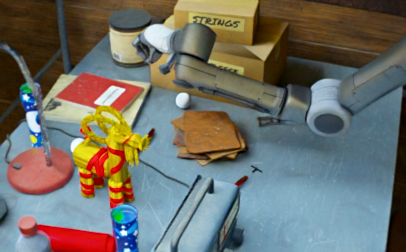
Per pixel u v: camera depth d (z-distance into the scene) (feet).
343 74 6.019
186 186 4.651
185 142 4.978
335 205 4.487
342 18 5.971
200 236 3.548
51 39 7.333
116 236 3.631
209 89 4.352
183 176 4.756
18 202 4.493
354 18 5.928
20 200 4.512
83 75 5.805
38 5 7.097
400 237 5.962
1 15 7.375
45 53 7.495
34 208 4.444
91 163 4.303
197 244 3.496
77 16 7.006
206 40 4.309
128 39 5.900
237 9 5.329
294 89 4.340
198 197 3.617
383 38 5.946
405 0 5.623
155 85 5.795
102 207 4.465
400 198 7.002
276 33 5.594
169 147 5.053
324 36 6.151
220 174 4.777
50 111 5.381
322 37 6.165
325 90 4.295
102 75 5.980
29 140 5.120
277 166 4.857
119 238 3.623
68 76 5.866
